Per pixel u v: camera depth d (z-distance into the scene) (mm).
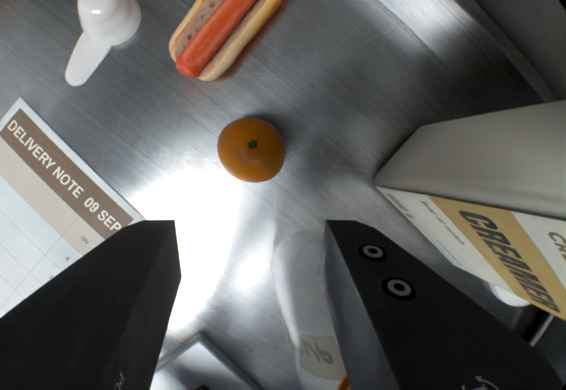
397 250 85
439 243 247
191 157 243
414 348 54
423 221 230
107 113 232
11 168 227
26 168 228
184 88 236
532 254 131
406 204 227
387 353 53
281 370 273
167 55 231
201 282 256
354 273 75
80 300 62
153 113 236
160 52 230
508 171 126
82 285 67
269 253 258
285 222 257
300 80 244
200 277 255
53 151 229
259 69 240
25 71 220
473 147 163
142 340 65
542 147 118
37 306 59
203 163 244
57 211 235
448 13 203
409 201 216
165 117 237
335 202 259
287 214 256
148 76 232
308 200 256
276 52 239
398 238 269
